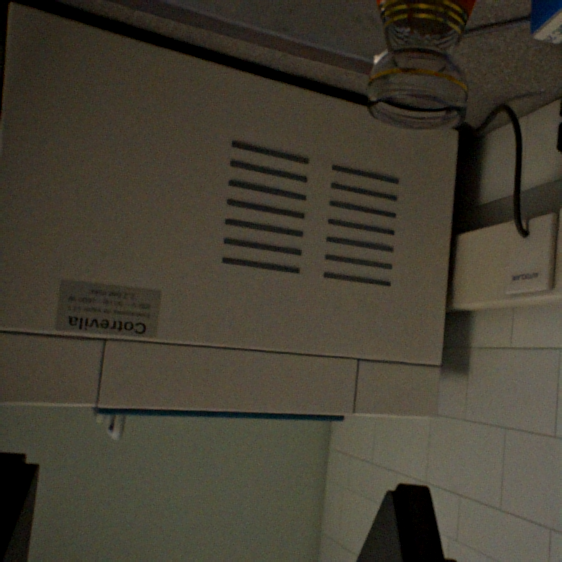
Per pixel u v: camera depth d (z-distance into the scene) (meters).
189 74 0.829
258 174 0.860
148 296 0.800
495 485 0.928
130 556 1.306
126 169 0.796
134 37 0.840
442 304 0.970
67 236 0.768
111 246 0.786
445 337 1.082
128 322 0.790
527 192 0.933
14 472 0.109
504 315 0.949
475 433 0.982
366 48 0.796
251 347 0.849
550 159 0.897
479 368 0.989
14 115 0.753
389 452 1.210
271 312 0.861
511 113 0.870
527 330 0.900
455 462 1.020
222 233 0.838
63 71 0.774
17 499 0.107
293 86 0.884
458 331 1.050
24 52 0.759
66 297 0.765
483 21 0.725
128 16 0.791
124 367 0.788
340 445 1.404
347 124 0.914
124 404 0.787
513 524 0.887
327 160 0.900
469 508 0.977
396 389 0.934
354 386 0.907
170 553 1.336
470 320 1.023
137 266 0.797
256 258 0.855
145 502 1.318
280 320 0.866
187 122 0.826
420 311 0.954
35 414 1.247
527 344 0.897
